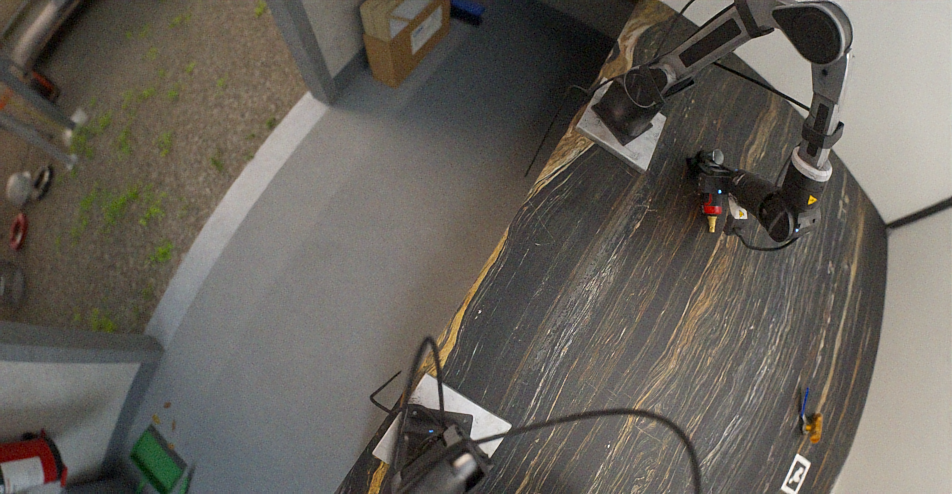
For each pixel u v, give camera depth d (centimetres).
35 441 54.1
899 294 45.6
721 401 48.8
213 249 126.7
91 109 145.7
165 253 126.8
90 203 132.5
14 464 40.9
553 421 26.2
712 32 29.9
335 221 128.6
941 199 30.7
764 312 51.8
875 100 38.6
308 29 99.8
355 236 127.5
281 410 114.9
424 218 128.7
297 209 129.7
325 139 135.5
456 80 141.0
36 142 107.9
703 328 51.5
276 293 123.4
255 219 129.0
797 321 51.2
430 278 124.4
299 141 135.6
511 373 50.6
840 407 46.5
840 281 52.7
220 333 120.2
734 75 63.1
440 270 125.0
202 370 117.2
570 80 141.6
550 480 47.2
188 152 136.2
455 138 135.2
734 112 60.7
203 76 145.3
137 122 141.2
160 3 163.0
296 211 129.5
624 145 55.9
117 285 123.9
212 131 138.0
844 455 43.6
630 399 49.5
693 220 55.3
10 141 147.1
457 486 25.8
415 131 135.9
